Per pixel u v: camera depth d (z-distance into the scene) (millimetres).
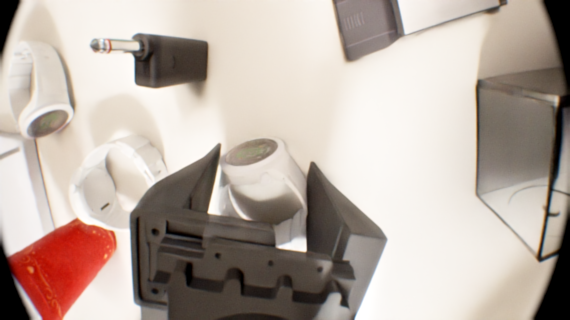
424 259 205
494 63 159
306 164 199
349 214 132
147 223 100
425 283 211
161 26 188
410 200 194
